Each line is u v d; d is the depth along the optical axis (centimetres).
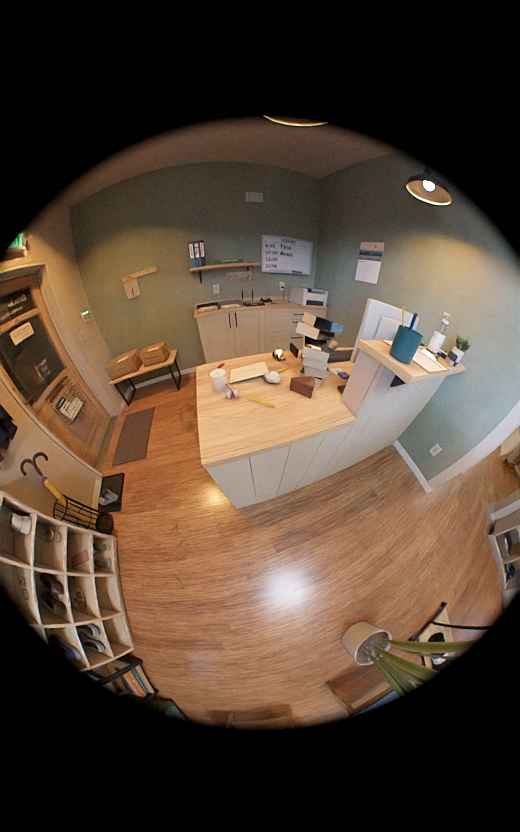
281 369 78.4
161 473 119.6
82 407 111.0
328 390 69.3
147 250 86.5
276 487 89.0
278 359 86.5
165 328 164.8
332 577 69.6
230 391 62.5
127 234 60.6
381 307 45.3
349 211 62.1
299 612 55.7
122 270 89.6
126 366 145.5
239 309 147.5
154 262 100.7
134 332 150.0
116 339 143.9
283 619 53.1
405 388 55.4
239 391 68.5
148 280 113.2
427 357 42.4
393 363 34.7
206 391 69.1
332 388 70.4
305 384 61.8
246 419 57.7
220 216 83.0
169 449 135.9
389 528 85.2
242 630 47.6
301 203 79.2
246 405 62.6
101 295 96.4
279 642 41.2
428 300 59.9
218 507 104.3
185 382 207.2
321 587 66.0
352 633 35.6
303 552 83.2
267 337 184.9
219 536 90.7
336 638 38.1
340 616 49.6
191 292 144.5
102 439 137.6
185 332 179.3
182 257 109.0
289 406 62.1
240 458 50.0
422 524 80.0
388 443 125.4
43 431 52.4
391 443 133.3
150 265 101.3
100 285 87.4
